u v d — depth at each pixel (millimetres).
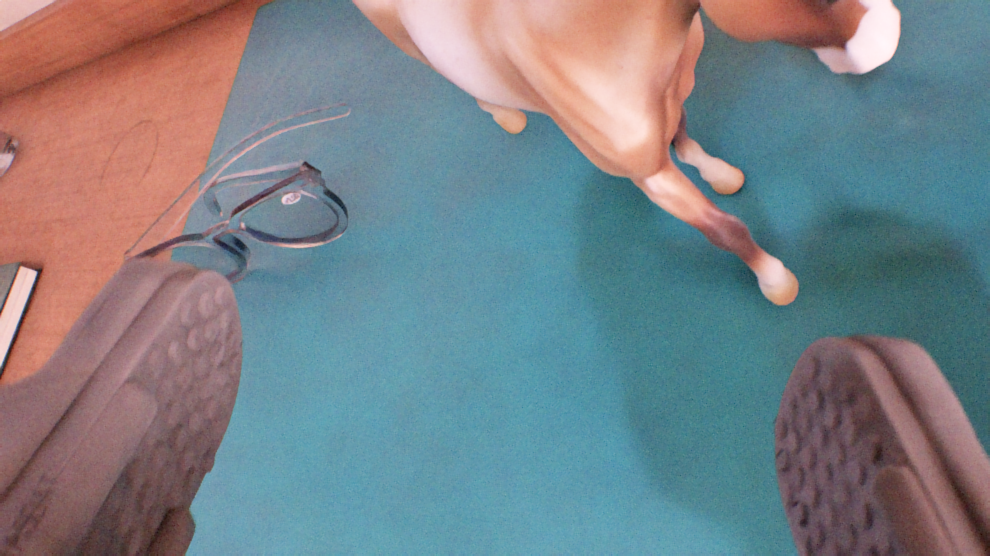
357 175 369
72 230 554
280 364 349
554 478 243
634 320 247
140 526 76
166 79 558
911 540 64
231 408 100
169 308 78
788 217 230
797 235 226
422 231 325
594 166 282
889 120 223
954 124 211
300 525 302
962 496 66
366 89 394
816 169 230
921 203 208
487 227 303
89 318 76
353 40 420
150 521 77
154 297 80
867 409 76
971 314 190
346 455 301
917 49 226
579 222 276
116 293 79
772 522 200
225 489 338
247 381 359
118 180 539
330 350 331
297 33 463
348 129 390
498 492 254
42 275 555
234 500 332
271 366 352
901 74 226
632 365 242
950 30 222
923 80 221
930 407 75
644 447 229
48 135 666
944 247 200
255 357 362
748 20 115
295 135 418
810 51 248
